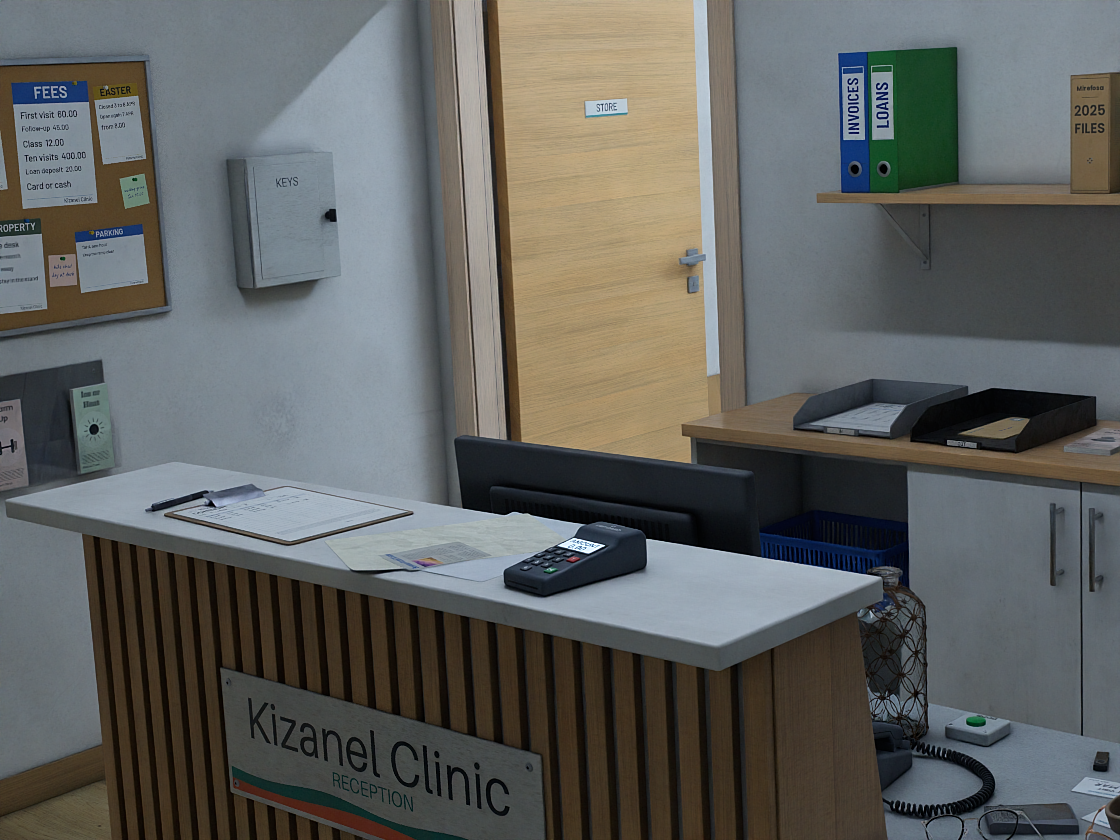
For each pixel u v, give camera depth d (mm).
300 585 2689
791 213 4662
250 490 2876
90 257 4656
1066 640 3817
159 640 2962
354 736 2656
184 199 4867
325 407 5282
